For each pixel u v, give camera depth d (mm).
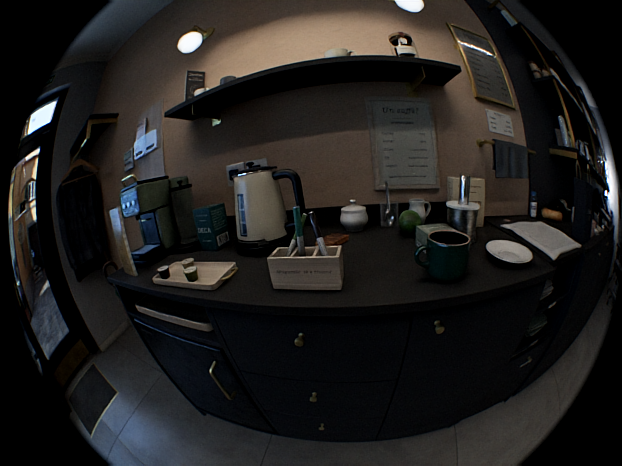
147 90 730
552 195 532
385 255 479
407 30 504
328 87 654
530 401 277
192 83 643
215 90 538
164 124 782
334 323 360
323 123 700
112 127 833
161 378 934
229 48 633
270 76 523
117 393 589
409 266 412
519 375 375
